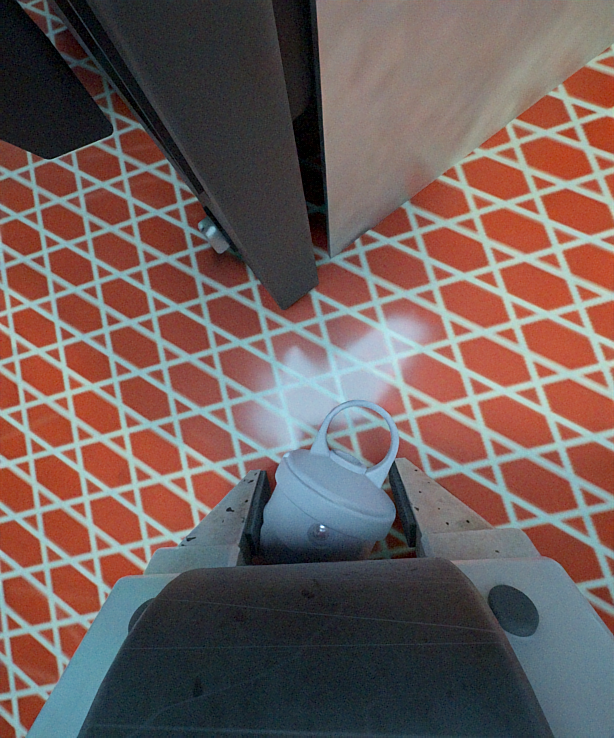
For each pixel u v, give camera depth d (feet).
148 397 0.433
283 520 0.286
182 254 0.448
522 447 0.365
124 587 0.181
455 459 0.374
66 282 0.469
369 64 0.199
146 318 0.445
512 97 0.353
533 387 0.370
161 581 0.181
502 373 0.376
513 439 0.368
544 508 0.356
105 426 0.437
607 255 0.374
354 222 0.370
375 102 0.230
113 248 0.464
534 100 0.395
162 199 0.461
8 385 0.464
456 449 0.375
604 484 0.351
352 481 0.288
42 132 0.169
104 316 0.454
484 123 0.364
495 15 0.231
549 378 0.369
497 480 0.365
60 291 0.468
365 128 0.247
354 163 0.275
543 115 0.401
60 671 0.411
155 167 0.468
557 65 0.355
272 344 0.417
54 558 0.427
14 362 0.467
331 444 0.394
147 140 0.475
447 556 0.218
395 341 0.397
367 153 0.275
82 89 0.171
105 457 0.432
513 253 0.389
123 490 0.424
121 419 0.435
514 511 0.360
